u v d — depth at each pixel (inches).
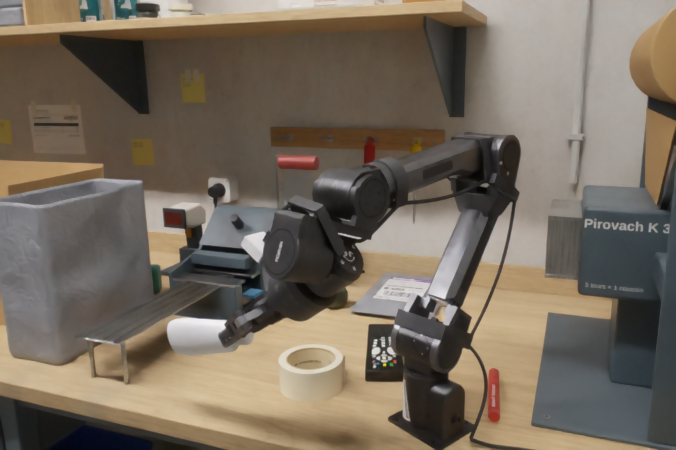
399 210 57.91
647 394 35.81
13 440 41.55
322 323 47.51
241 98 61.45
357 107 57.19
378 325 44.97
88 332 38.24
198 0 60.80
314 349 38.86
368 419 33.91
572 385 36.97
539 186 52.74
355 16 43.27
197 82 62.85
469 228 33.37
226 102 62.18
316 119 58.97
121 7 55.98
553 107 50.93
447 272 32.84
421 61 54.08
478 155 31.77
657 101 42.24
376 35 55.04
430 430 32.11
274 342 44.12
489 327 46.38
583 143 50.70
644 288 33.86
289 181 61.53
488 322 47.34
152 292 48.97
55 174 56.74
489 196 32.97
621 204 34.45
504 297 52.76
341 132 57.65
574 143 50.16
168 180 66.97
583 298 52.31
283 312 27.17
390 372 37.94
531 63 50.81
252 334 30.78
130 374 39.49
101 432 67.61
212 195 61.68
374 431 32.74
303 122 59.54
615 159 50.07
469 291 54.36
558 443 31.47
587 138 50.50
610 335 39.79
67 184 46.21
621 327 36.30
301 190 61.26
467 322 32.16
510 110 52.24
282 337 44.97
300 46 57.93
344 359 37.75
